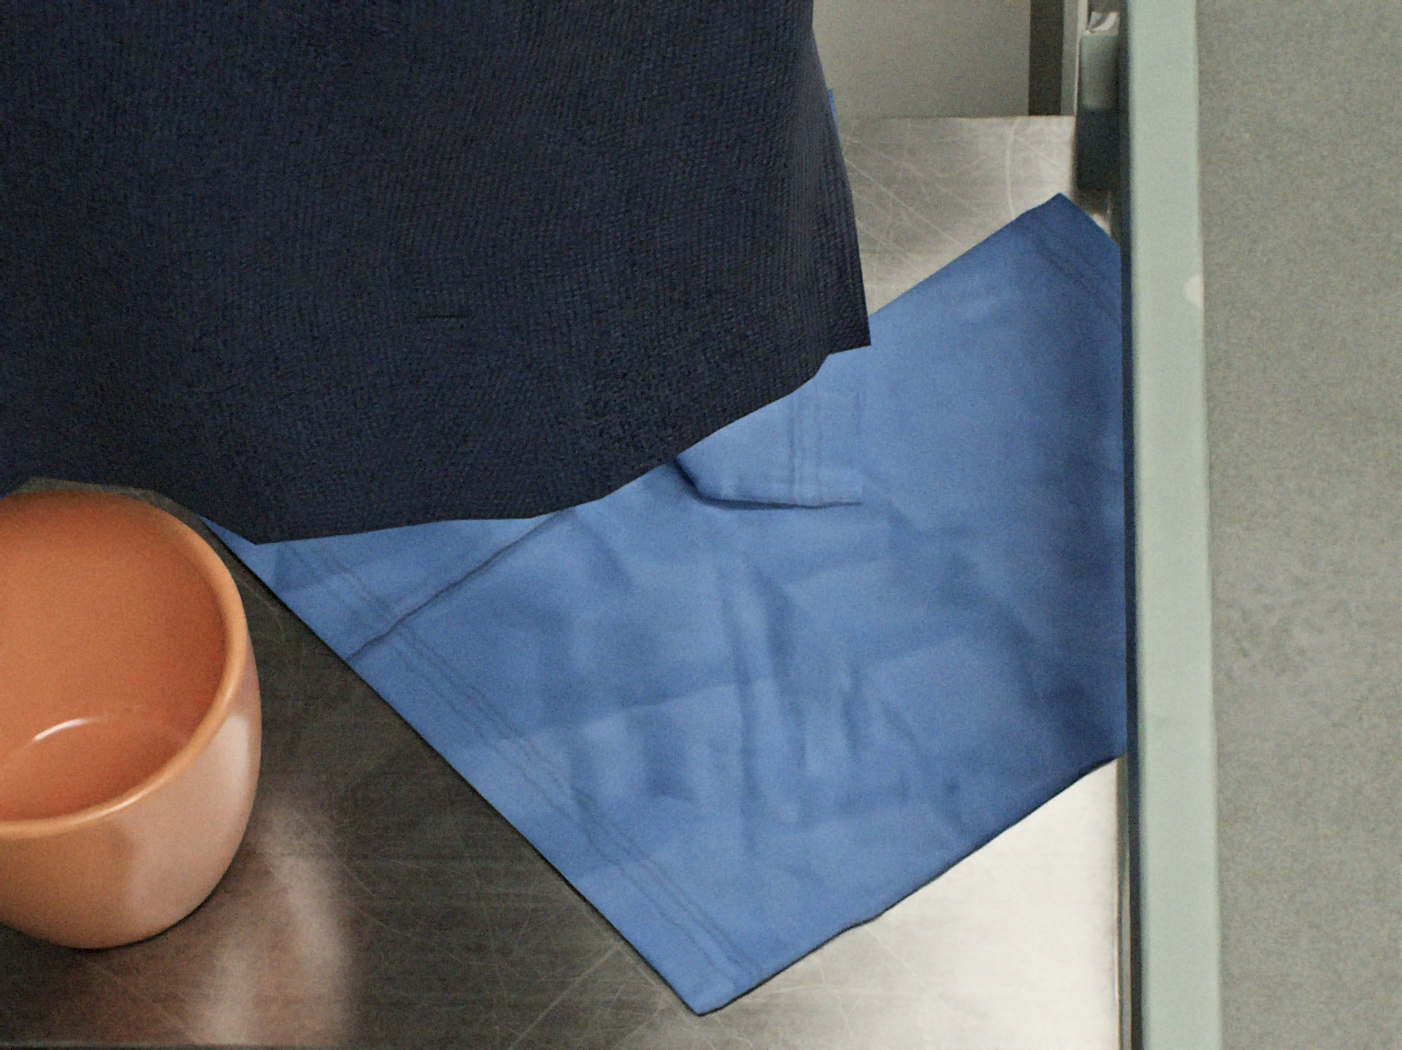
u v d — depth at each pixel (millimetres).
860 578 1155
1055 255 1220
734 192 786
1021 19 1290
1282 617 2077
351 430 811
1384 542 2100
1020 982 1076
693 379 835
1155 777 990
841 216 822
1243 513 2117
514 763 1126
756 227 800
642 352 819
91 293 772
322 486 822
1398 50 2300
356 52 706
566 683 1141
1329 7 2323
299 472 817
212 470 809
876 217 1237
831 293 843
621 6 720
